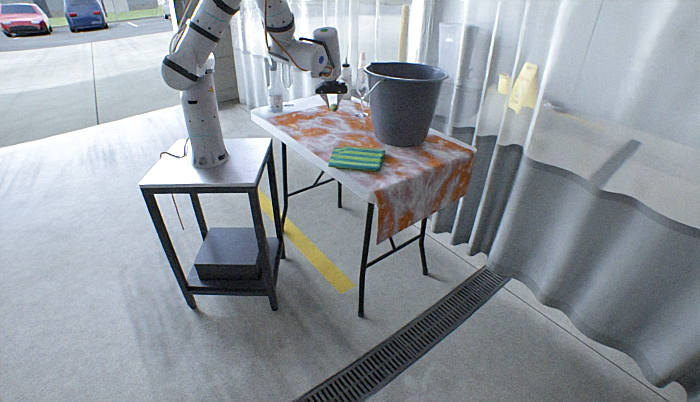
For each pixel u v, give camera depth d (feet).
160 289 5.116
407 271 5.654
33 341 4.125
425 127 3.997
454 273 5.613
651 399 3.633
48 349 4.041
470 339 4.509
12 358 3.905
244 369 4.071
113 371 3.869
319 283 5.396
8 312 4.499
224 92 13.275
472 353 4.317
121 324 4.488
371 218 4.079
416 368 4.151
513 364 4.144
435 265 5.777
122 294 4.964
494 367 4.122
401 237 6.405
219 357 4.191
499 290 5.274
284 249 5.751
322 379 4.010
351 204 7.303
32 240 5.924
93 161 8.887
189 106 3.520
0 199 7.130
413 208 3.736
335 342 4.480
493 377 4.001
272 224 6.661
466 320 4.790
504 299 5.111
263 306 4.962
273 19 3.393
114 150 9.505
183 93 3.509
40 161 8.886
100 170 8.432
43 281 5.057
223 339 4.432
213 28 2.954
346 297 5.164
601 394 3.710
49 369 3.811
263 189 7.745
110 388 3.678
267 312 4.871
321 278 5.490
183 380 3.869
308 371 4.098
